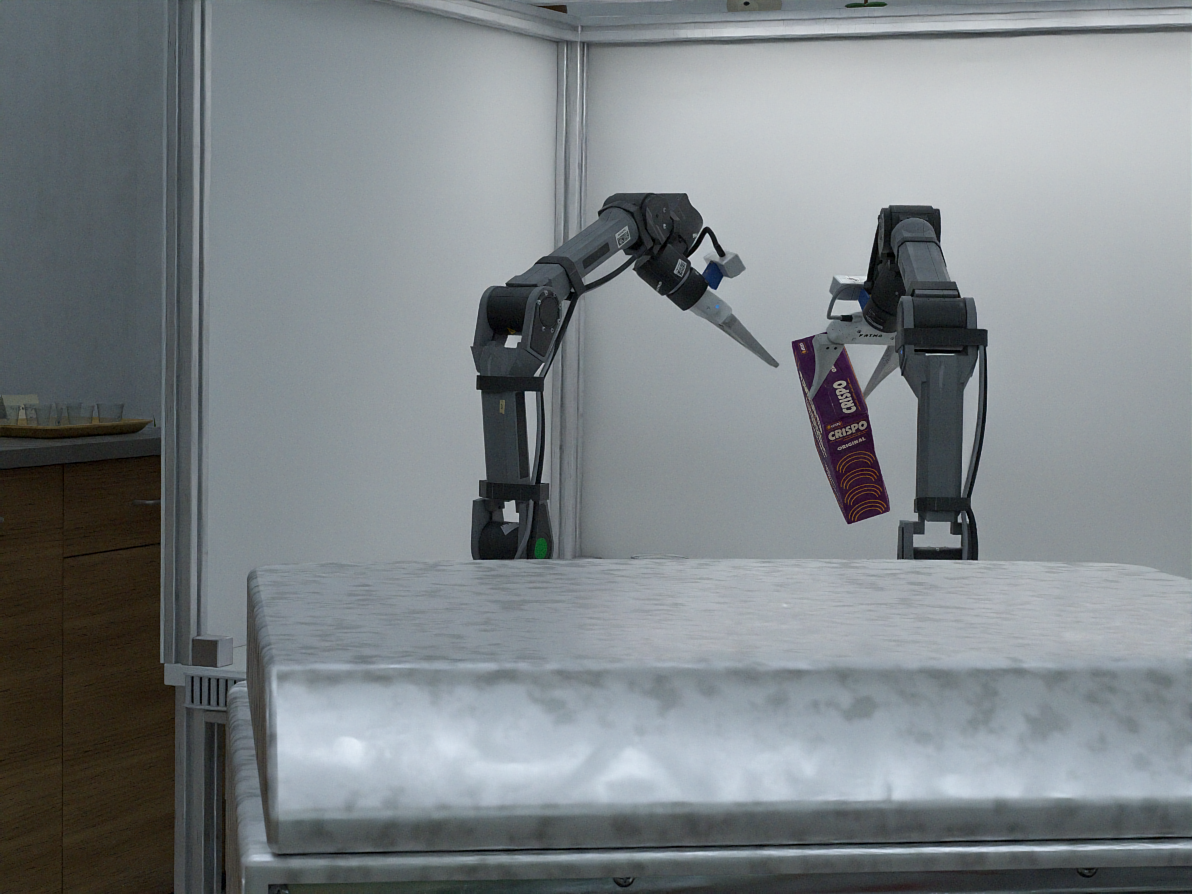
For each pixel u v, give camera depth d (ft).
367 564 6.388
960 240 12.934
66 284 16.492
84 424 14.207
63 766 13.753
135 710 14.359
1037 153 12.744
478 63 12.853
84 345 16.701
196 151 10.336
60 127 16.363
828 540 13.317
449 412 12.724
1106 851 4.678
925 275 9.610
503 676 4.699
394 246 12.139
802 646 5.025
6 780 13.297
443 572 6.235
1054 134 12.703
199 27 10.318
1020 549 12.887
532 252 13.511
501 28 13.024
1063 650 5.027
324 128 11.502
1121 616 5.583
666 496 13.693
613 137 13.714
